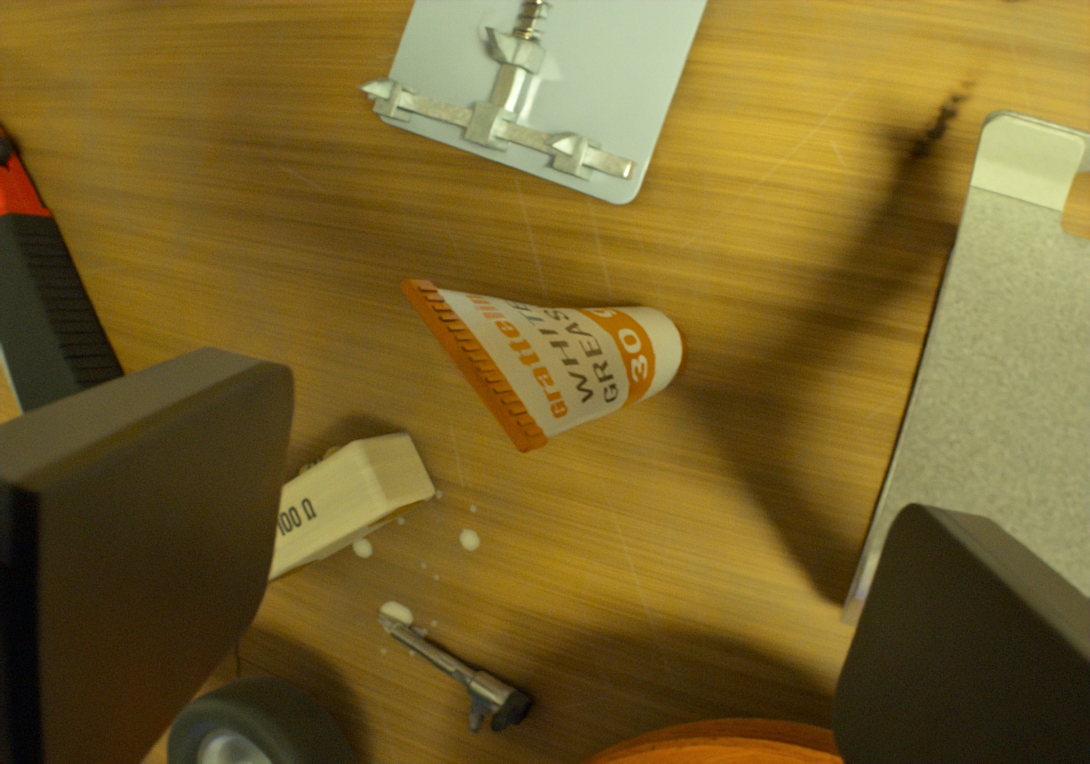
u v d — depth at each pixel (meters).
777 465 0.203
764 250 0.203
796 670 0.202
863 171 0.193
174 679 0.053
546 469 0.227
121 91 0.289
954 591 0.056
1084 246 0.139
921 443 0.124
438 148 0.237
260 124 0.262
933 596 0.059
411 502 0.227
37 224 0.294
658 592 0.216
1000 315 0.134
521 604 0.231
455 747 0.241
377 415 0.247
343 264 0.250
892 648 0.064
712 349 0.209
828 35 0.195
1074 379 0.125
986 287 0.137
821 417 0.199
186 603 0.053
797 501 0.202
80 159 0.299
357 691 0.254
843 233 0.195
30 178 0.314
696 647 0.212
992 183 0.148
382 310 0.245
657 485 0.215
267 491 0.068
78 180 0.300
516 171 0.227
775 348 0.203
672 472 0.214
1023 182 0.144
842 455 0.197
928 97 0.186
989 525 0.063
